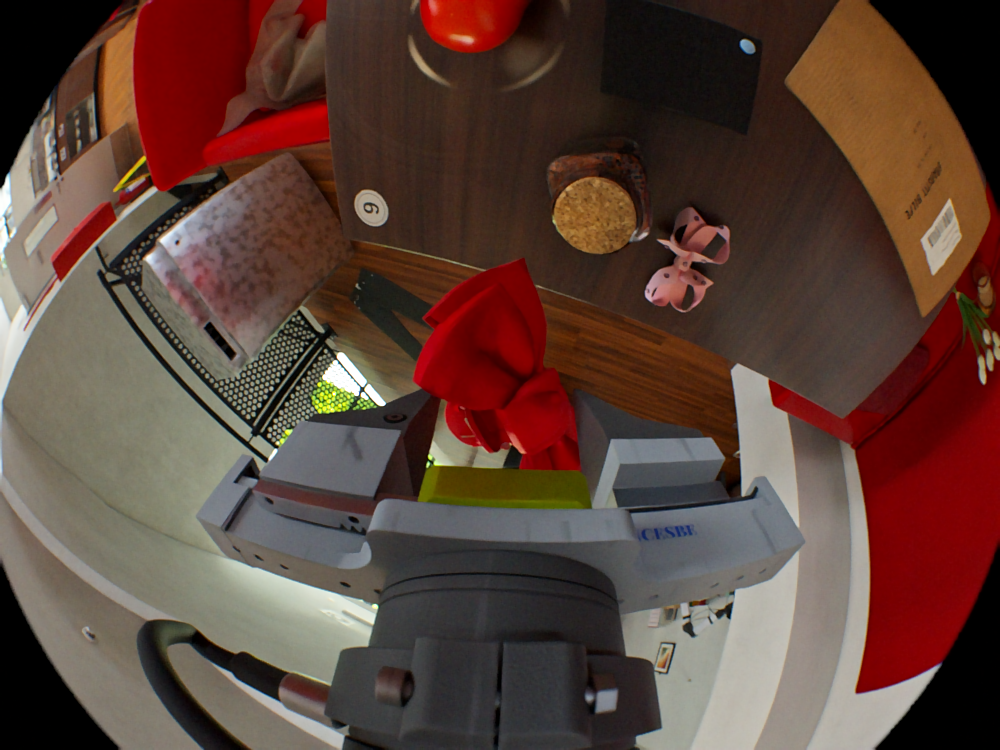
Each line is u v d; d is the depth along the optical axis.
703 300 0.252
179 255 0.850
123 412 1.754
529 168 0.221
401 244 0.316
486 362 0.138
